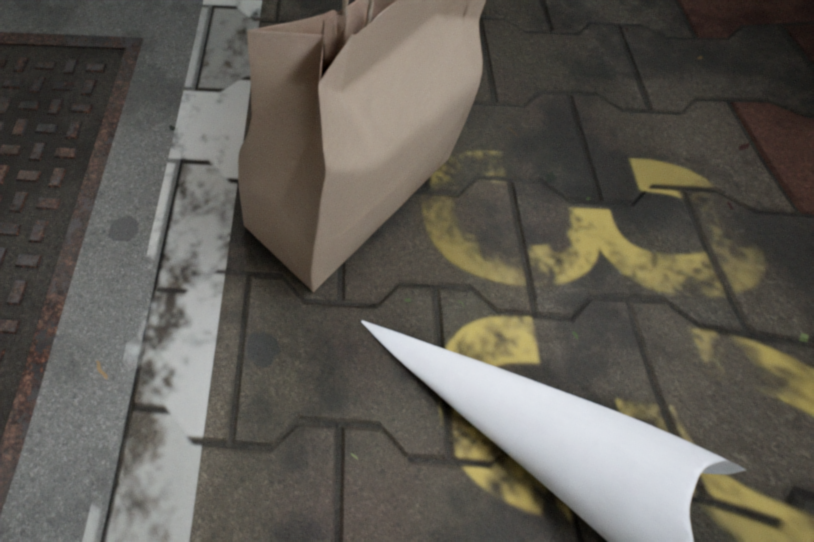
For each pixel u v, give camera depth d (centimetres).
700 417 50.9
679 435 50.1
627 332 54.8
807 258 59.4
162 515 46.7
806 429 51.1
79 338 55.0
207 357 53.8
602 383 52.2
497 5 81.7
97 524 46.4
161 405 51.6
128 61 76.1
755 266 58.8
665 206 62.7
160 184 64.9
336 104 38.6
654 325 55.2
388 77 44.2
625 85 73.0
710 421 50.8
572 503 43.7
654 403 51.3
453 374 50.3
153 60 76.1
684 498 40.1
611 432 43.7
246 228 61.8
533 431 45.5
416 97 46.7
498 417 47.2
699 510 47.4
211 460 49.0
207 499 47.3
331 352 54.1
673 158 66.3
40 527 46.4
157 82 73.9
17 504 47.3
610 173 65.2
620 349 53.9
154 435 50.1
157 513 46.8
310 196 44.7
